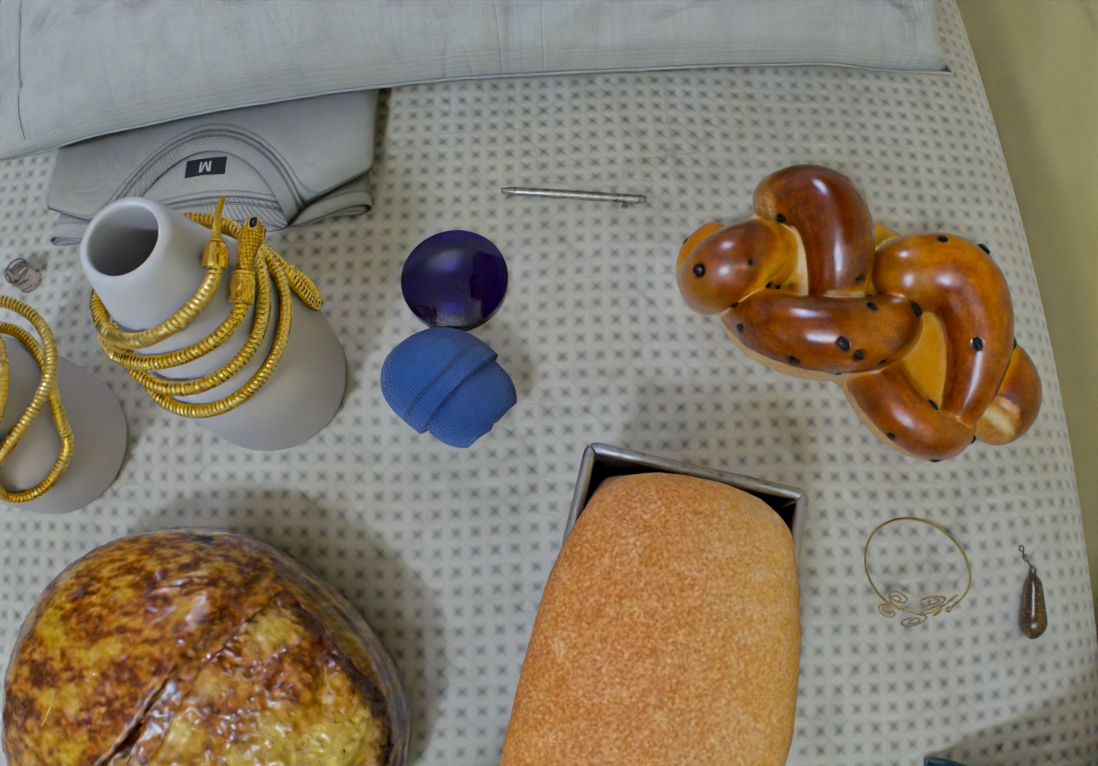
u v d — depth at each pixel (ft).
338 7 1.436
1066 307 1.955
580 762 0.981
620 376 1.634
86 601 1.196
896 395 1.459
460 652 1.477
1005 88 2.160
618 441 1.596
